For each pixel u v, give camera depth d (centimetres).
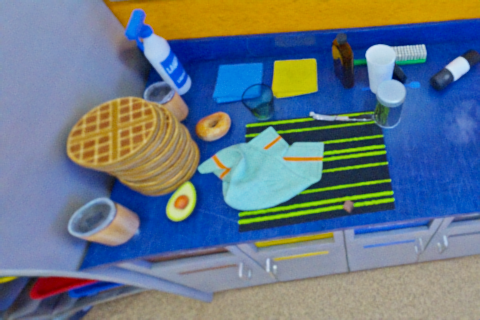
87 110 92.7
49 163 81.9
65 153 85.6
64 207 85.2
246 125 110.0
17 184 76.3
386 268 170.6
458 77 120.5
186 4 107.6
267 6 111.7
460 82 121.8
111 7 105.4
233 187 93.0
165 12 109.0
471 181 101.6
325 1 112.8
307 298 162.9
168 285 126.1
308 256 124.7
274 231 92.7
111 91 102.3
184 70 115.1
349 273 169.0
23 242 78.0
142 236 91.5
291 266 134.5
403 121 112.3
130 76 111.8
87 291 146.8
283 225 93.4
